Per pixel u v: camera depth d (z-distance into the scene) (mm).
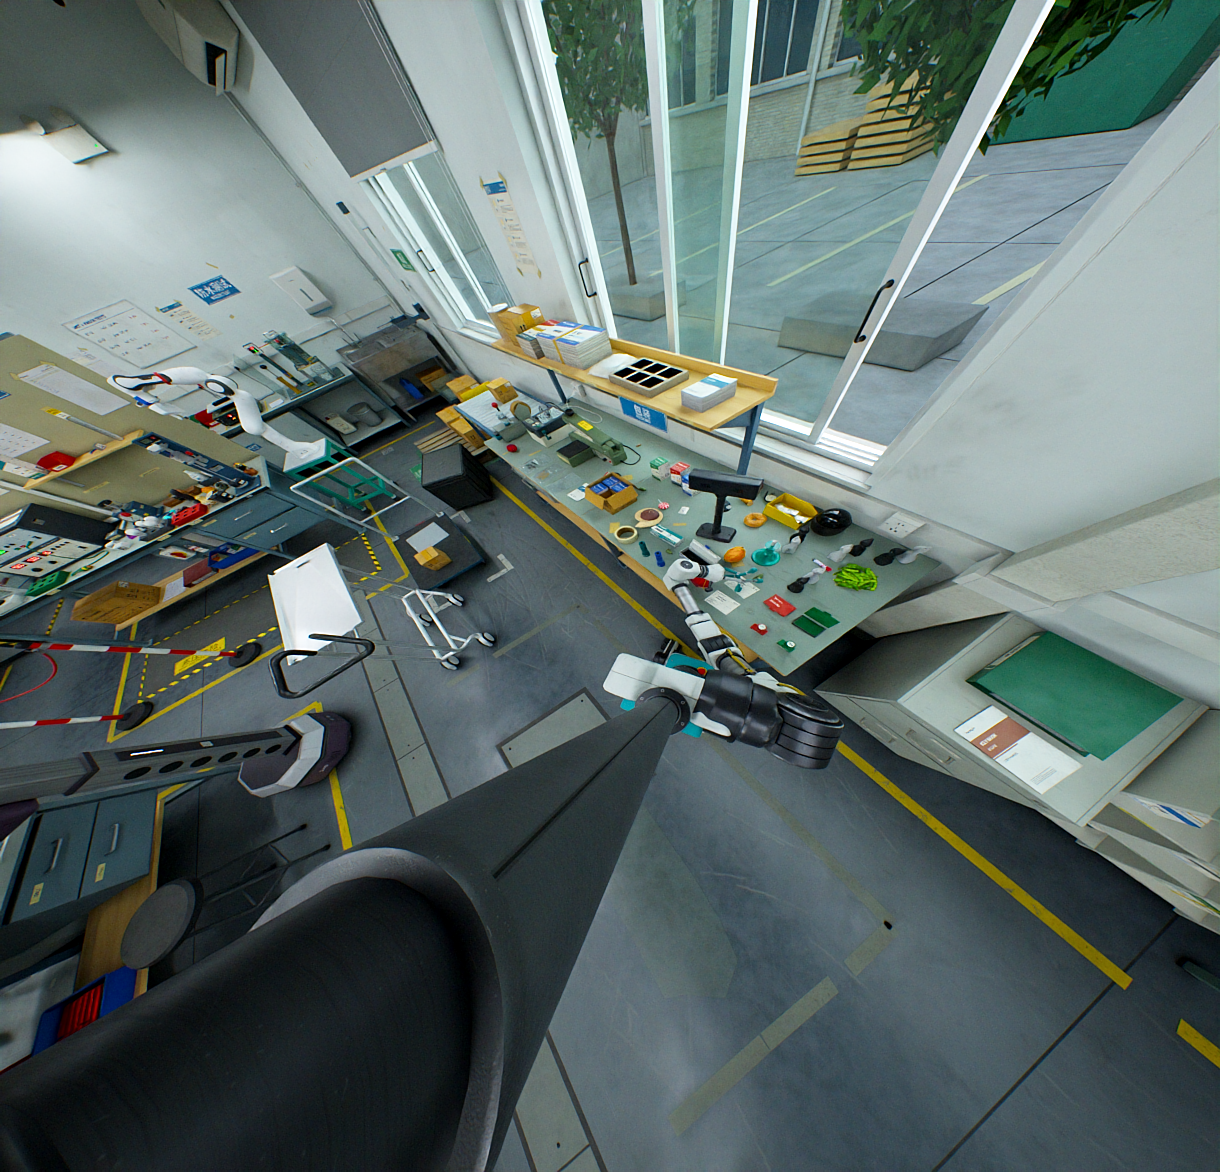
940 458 789
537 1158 1002
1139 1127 843
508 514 2702
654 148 765
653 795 1445
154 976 1464
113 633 2942
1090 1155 836
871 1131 915
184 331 2875
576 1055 1096
